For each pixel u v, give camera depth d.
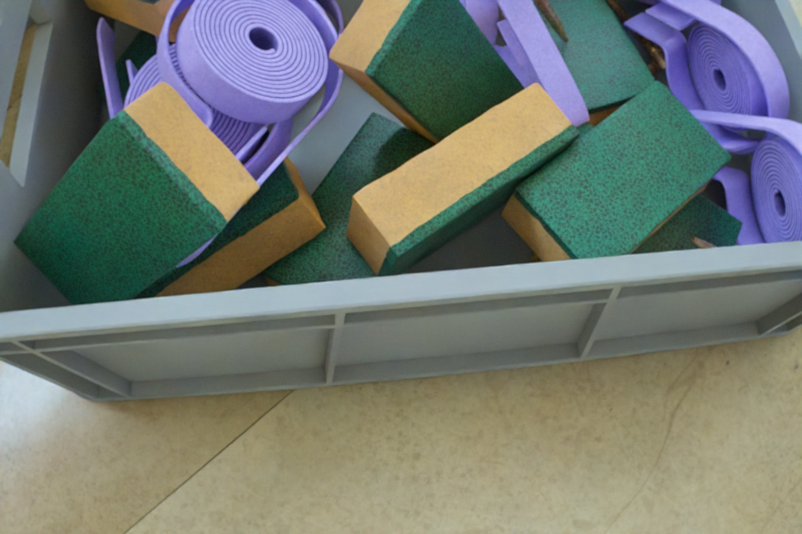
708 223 0.485
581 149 0.443
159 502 0.483
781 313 0.462
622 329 0.475
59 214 0.363
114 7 0.481
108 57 0.489
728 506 0.474
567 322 0.439
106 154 0.324
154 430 0.500
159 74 0.437
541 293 0.331
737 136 0.544
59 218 0.365
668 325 0.479
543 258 0.463
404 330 0.419
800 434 0.489
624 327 0.470
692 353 0.512
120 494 0.484
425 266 0.528
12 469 0.489
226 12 0.403
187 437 0.498
